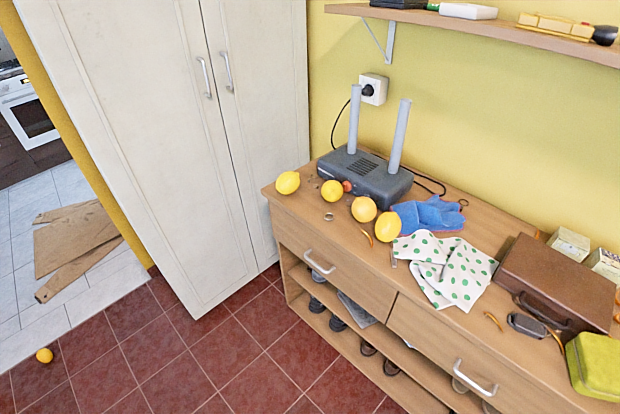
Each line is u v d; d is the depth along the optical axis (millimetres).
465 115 714
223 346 1216
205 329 1274
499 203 766
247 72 833
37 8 421
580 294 492
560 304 481
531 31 404
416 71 747
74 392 1022
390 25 720
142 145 709
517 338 484
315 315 1258
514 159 677
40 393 1003
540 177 650
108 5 503
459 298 543
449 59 668
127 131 663
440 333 571
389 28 727
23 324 1230
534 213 703
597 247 617
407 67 759
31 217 1847
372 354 1099
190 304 1145
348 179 771
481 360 518
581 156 560
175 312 1333
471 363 544
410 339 667
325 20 860
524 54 546
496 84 620
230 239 1143
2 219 1829
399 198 765
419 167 907
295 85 995
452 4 461
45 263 1517
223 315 1331
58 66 493
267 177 1129
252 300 1396
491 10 488
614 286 501
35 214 1872
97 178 1047
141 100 652
